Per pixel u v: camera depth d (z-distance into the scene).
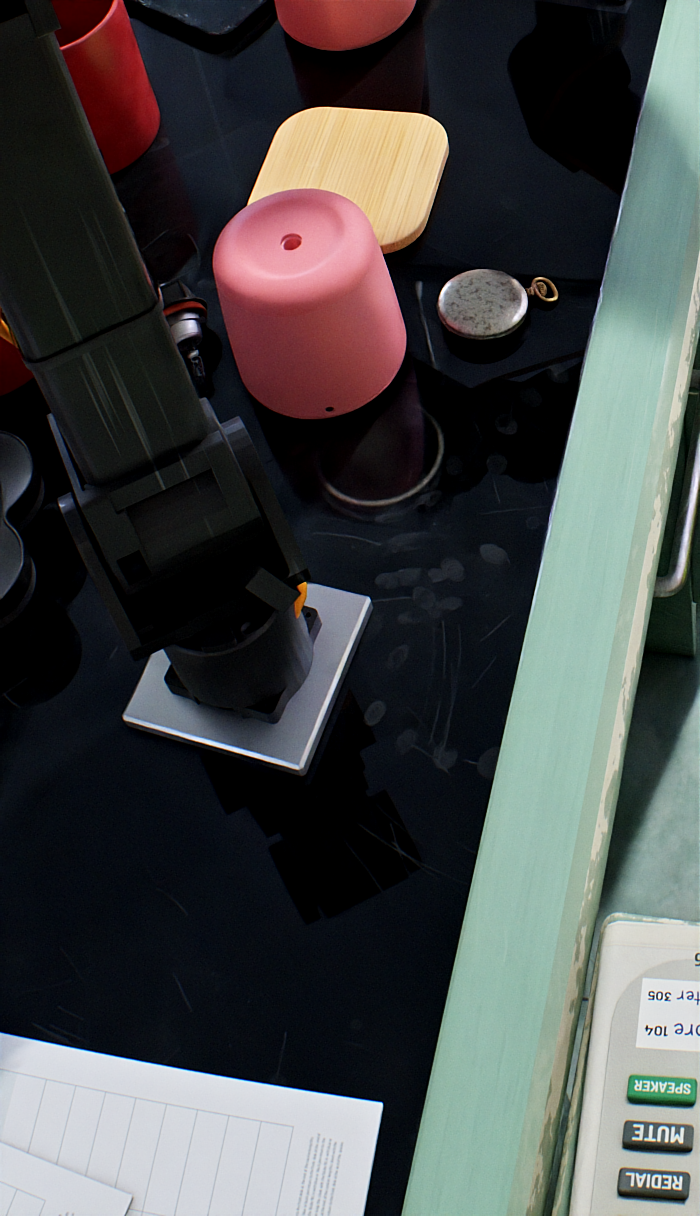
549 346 0.864
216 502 0.653
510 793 0.714
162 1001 0.645
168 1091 0.616
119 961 0.656
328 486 0.811
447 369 0.856
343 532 0.794
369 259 0.793
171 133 0.975
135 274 0.587
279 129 0.961
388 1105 0.618
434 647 0.753
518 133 0.965
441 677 0.743
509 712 0.734
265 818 0.699
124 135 0.943
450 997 0.655
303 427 0.835
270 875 0.682
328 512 0.802
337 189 0.929
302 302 0.773
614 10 1.031
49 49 0.528
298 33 1.004
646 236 0.921
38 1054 0.625
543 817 0.706
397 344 0.837
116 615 0.657
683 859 1.441
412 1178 0.605
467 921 0.676
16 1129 0.603
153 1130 0.606
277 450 0.826
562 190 0.935
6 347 0.832
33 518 0.772
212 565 0.698
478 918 0.677
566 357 0.859
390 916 0.670
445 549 0.787
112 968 0.654
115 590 0.679
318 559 0.784
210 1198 0.588
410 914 0.670
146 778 0.712
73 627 0.762
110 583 0.654
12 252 0.557
